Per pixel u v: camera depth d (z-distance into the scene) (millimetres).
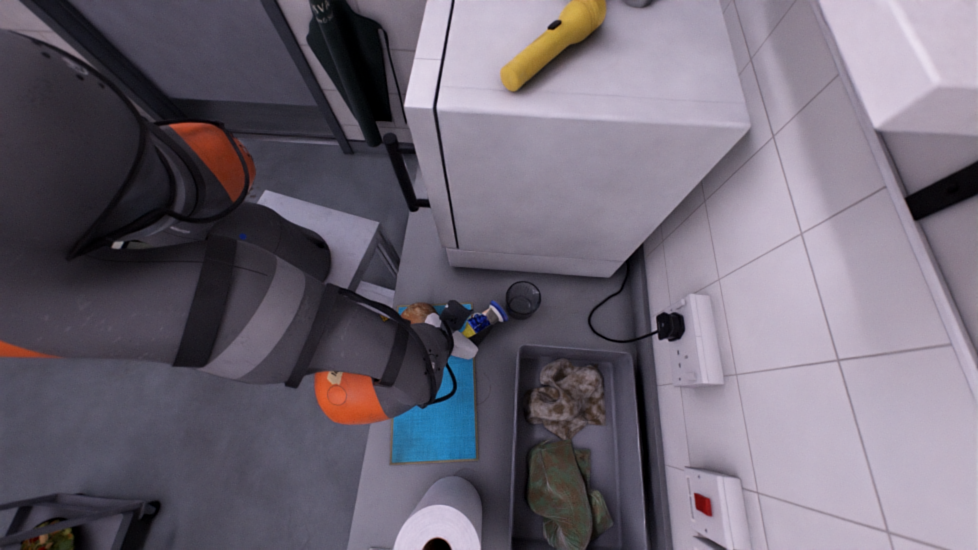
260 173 2086
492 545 663
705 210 589
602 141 433
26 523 1303
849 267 342
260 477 1497
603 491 692
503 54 437
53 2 1471
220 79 1833
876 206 322
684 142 424
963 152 269
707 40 446
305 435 1557
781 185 433
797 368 392
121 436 1558
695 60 432
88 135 228
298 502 1462
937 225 282
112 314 260
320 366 361
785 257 419
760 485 431
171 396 1620
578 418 723
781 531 397
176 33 1612
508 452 721
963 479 251
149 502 1419
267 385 1637
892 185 308
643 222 599
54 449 1539
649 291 778
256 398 1615
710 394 540
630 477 653
